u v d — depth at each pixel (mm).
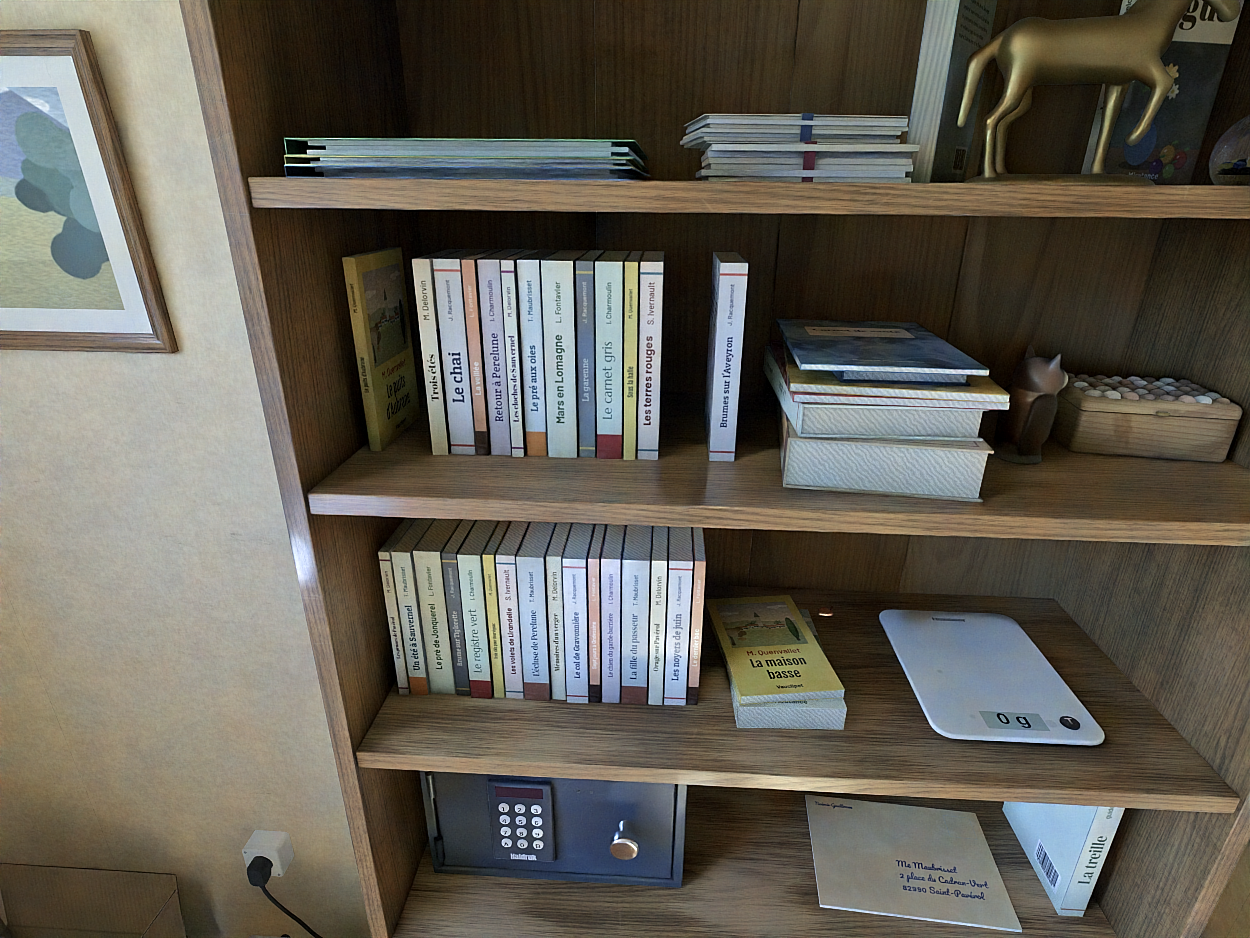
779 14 697
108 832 1274
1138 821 761
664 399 822
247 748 1172
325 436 593
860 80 715
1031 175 562
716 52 713
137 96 789
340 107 602
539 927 792
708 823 924
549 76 731
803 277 794
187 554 1027
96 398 938
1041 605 919
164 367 915
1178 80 611
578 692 732
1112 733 702
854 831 910
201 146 806
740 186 455
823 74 715
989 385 563
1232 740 640
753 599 858
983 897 826
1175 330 727
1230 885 910
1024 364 620
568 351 603
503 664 734
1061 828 810
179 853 1285
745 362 836
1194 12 591
